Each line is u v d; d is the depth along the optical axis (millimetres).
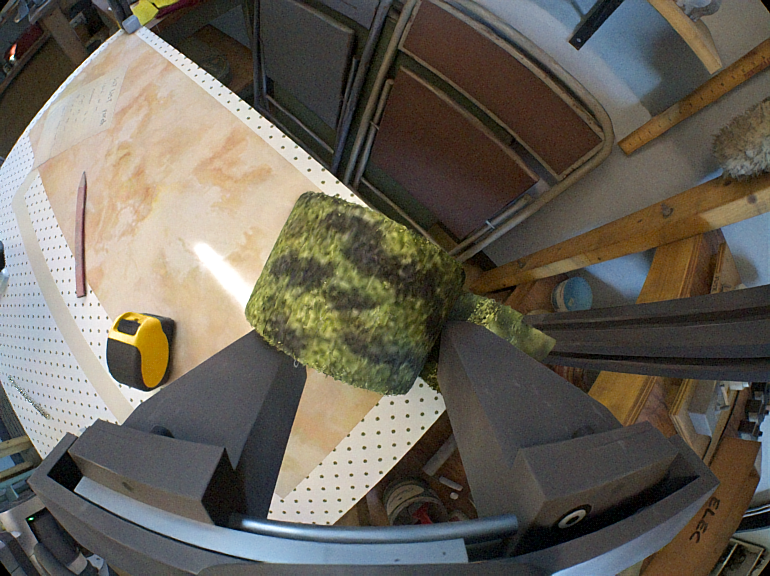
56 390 250
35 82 984
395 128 716
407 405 322
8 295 243
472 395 80
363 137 819
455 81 519
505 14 400
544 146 506
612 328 161
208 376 79
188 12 535
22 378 235
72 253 276
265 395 73
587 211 641
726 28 119
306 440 299
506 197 653
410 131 691
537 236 860
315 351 88
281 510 286
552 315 225
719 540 202
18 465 647
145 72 317
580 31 329
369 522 509
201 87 328
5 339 233
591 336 165
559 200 689
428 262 94
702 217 308
